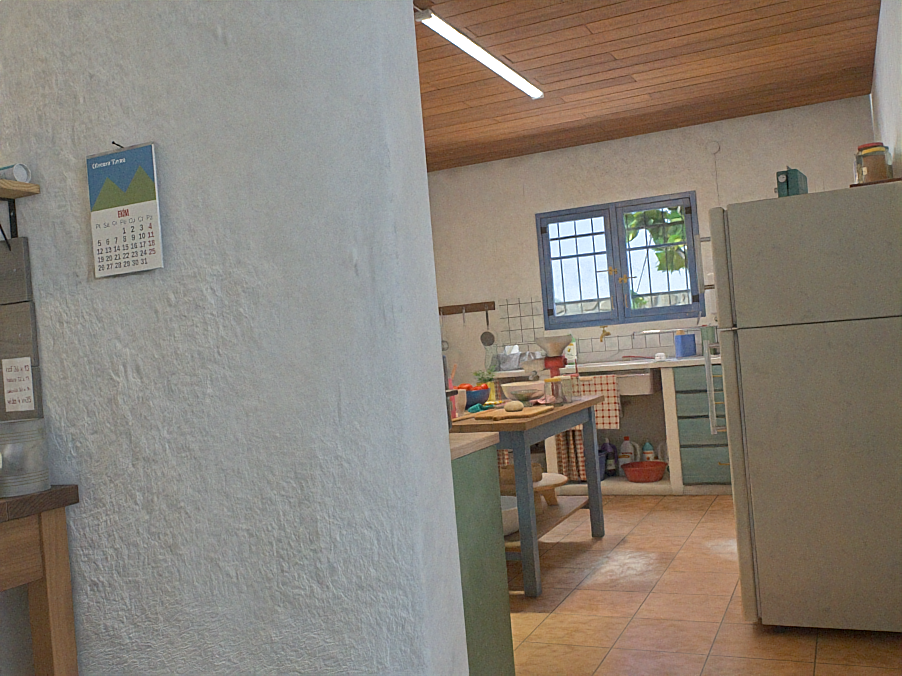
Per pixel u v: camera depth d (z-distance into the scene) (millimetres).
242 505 1883
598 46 4239
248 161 1848
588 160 6428
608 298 6538
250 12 1835
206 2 1882
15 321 2130
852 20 4169
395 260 1718
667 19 3947
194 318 1922
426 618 1714
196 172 1908
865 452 2894
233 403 1885
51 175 2092
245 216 1856
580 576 3966
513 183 6680
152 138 1958
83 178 2049
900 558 2860
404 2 1841
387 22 1761
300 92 1788
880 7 4023
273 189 1824
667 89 5115
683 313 6182
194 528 1942
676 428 5634
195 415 1930
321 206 1776
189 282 1925
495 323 6775
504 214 6718
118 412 2025
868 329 2879
